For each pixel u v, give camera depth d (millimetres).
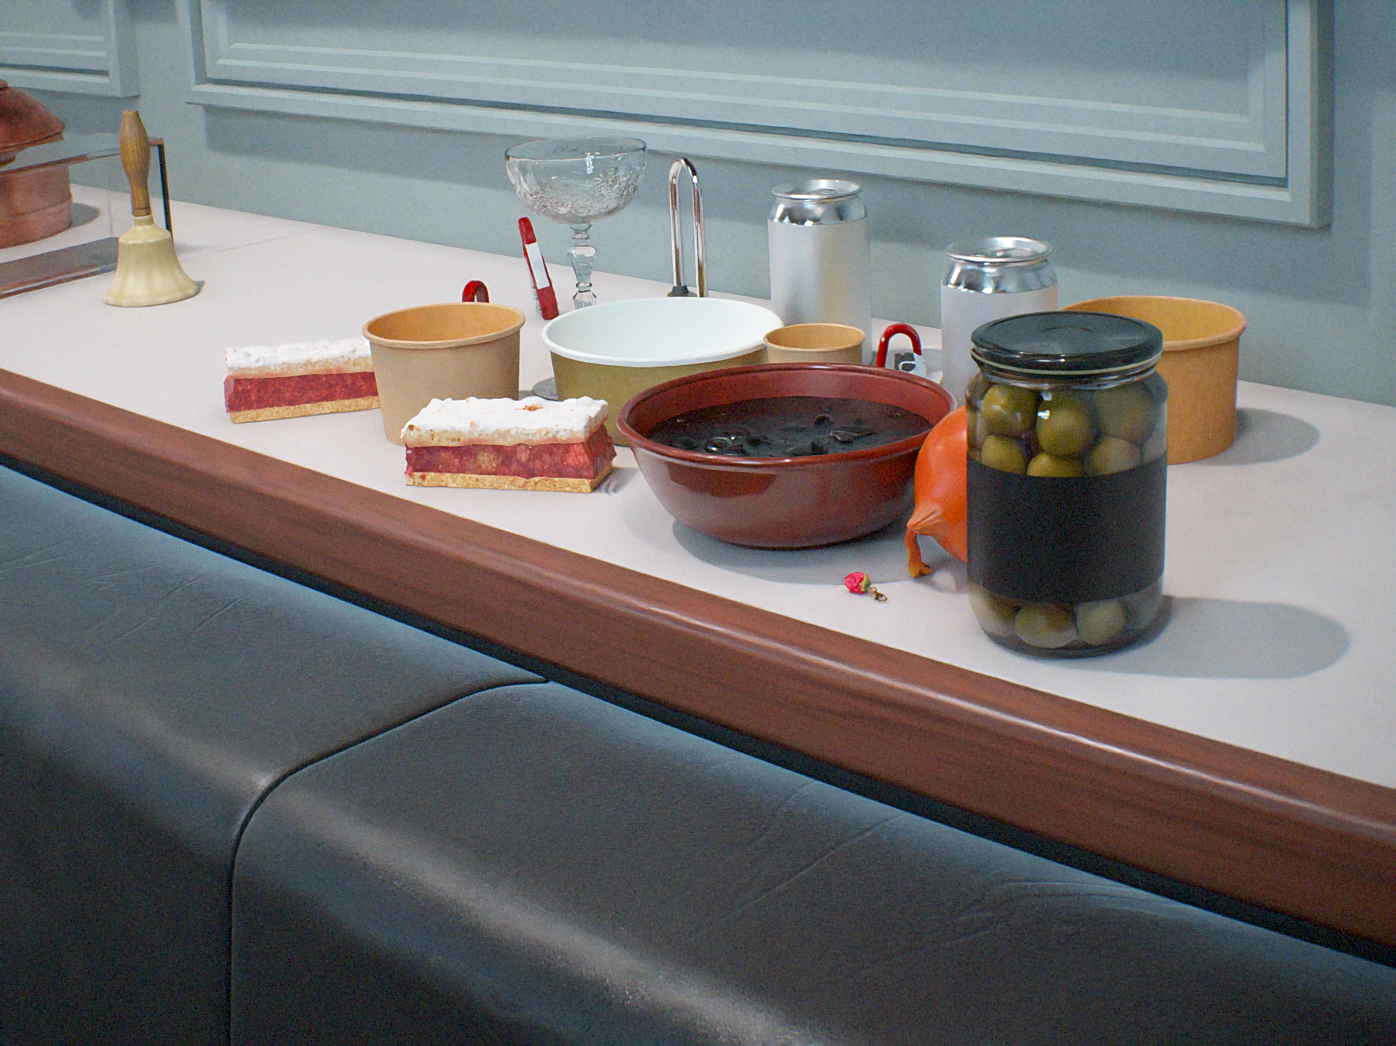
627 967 770
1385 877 718
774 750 952
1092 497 869
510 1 1728
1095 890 798
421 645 1084
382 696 1013
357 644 1078
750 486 1010
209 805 944
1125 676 874
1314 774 762
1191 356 1132
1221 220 1290
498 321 1312
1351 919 732
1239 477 1118
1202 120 1278
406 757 947
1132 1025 691
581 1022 763
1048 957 742
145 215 1698
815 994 734
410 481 1189
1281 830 748
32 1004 1072
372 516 1137
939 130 1421
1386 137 1193
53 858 1042
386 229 1915
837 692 903
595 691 1037
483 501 1157
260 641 1089
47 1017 1059
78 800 1019
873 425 1101
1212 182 1269
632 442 1049
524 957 795
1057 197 1378
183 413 1363
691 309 1352
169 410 1372
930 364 1382
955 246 1166
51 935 1049
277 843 906
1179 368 1132
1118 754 802
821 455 999
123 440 1318
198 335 1575
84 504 1364
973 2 1393
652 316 1356
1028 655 904
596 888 822
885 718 886
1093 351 866
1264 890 759
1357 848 725
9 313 1687
